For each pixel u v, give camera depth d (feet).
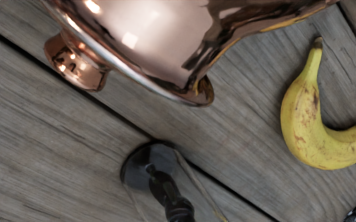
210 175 1.409
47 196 1.117
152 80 0.618
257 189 1.491
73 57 0.698
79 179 1.133
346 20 1.270
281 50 1.188
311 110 1.252
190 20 0.591
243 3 0.571
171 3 0.571
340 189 1.734
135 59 0.599
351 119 1.506
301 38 1.195
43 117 0.986
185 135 1.211
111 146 1.120
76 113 1.020
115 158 1.148
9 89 0.910
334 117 1.457
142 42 0.593
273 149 1.410
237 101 1.224
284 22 0.634
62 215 1.176
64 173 1.101
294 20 0.636
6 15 0.820
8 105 0.930
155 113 1.123
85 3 0.568
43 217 1.150
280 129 1.370
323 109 1.408
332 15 1.196
